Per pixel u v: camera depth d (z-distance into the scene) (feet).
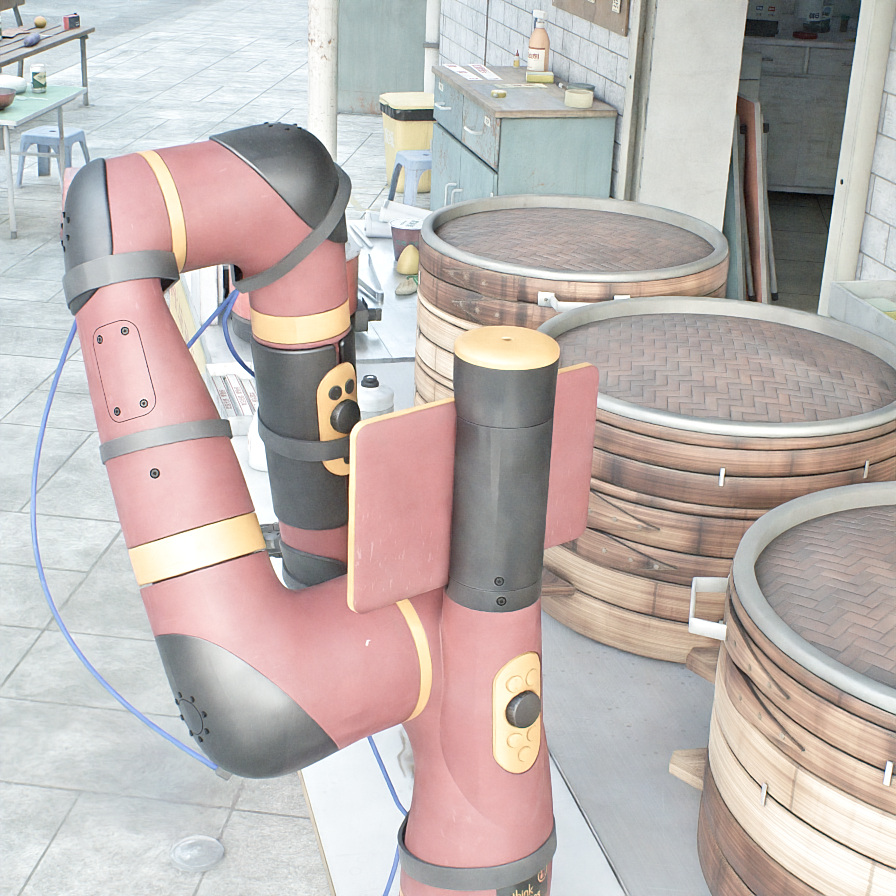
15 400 15.511
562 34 19.141
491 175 17.310
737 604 4.671
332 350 4.440
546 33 18.961
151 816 9.365
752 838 4.674
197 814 9.402
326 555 4.730
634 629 6.312
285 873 8.927
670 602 6.204
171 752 9.992
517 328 3.980
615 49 17.407
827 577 4.807
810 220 23.714
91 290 3.960
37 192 23.313
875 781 4.199
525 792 4.276
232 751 3.951
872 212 12.176
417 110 23.631
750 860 4.672
